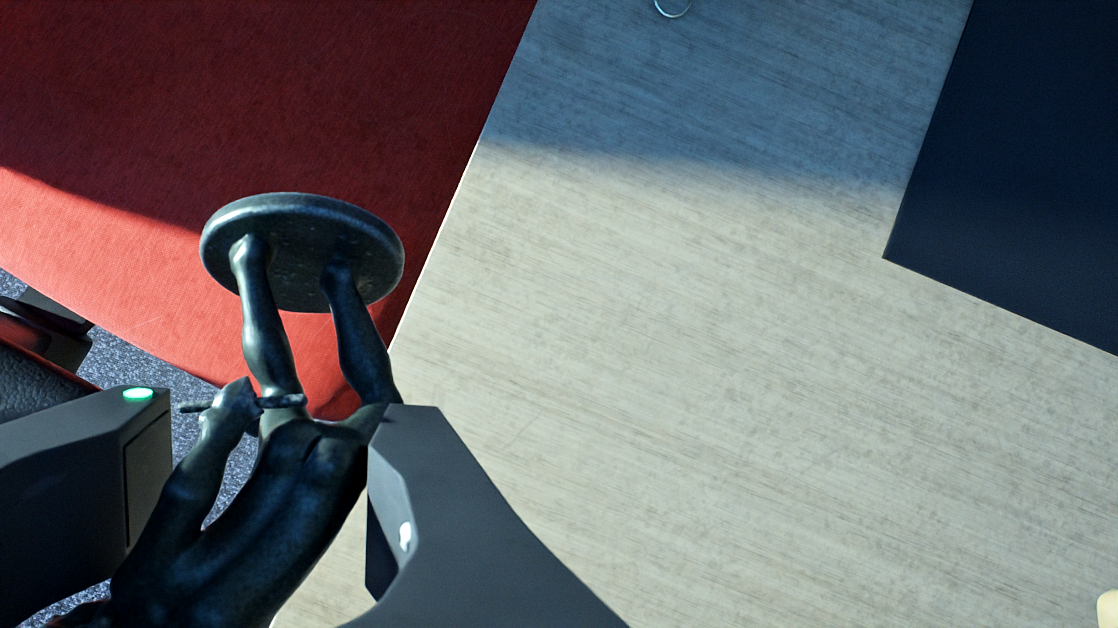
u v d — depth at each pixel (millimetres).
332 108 624
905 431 433
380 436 140
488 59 643
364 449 148
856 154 445
